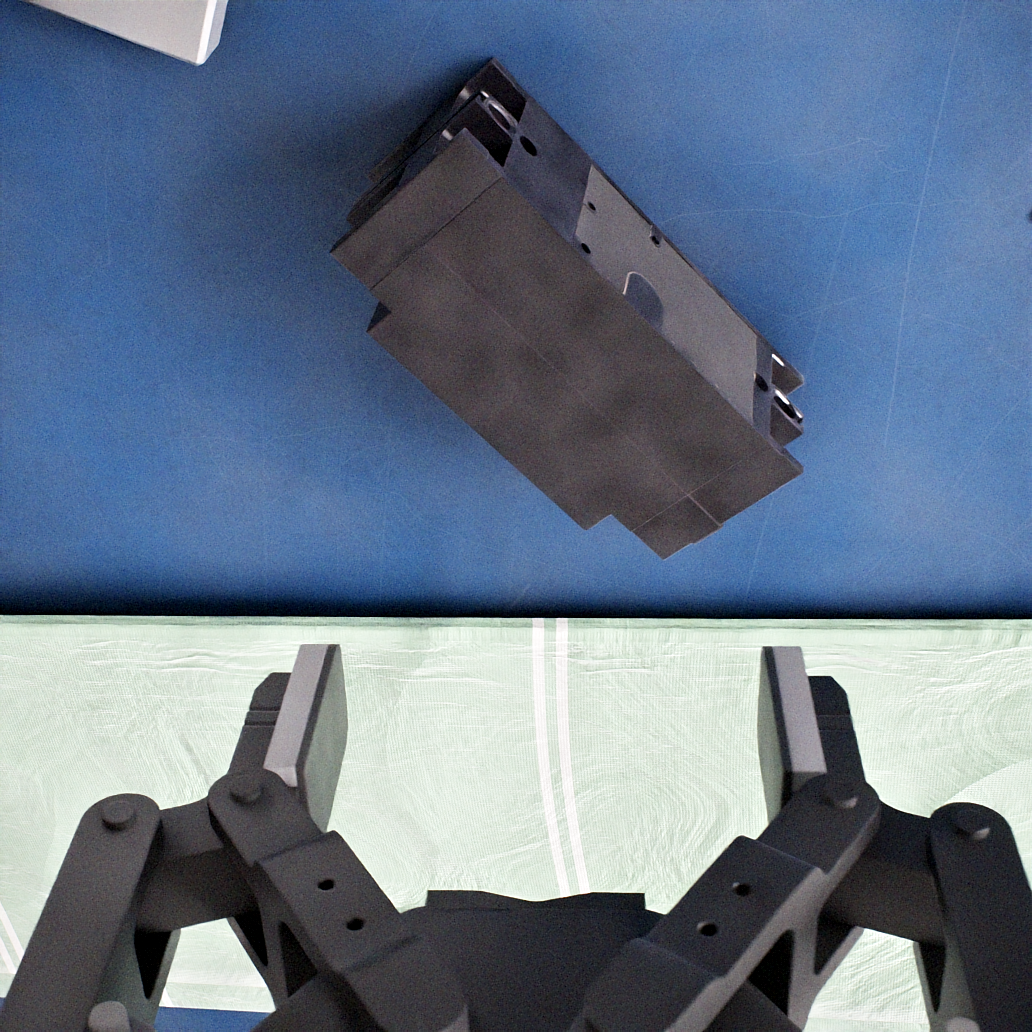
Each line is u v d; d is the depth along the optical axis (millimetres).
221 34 417
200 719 572
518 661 529
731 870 212
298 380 485
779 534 492
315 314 468
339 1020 199
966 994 200
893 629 497
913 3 388
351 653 538
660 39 402
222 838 233
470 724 553
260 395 491
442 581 529
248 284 465
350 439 496
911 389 453
